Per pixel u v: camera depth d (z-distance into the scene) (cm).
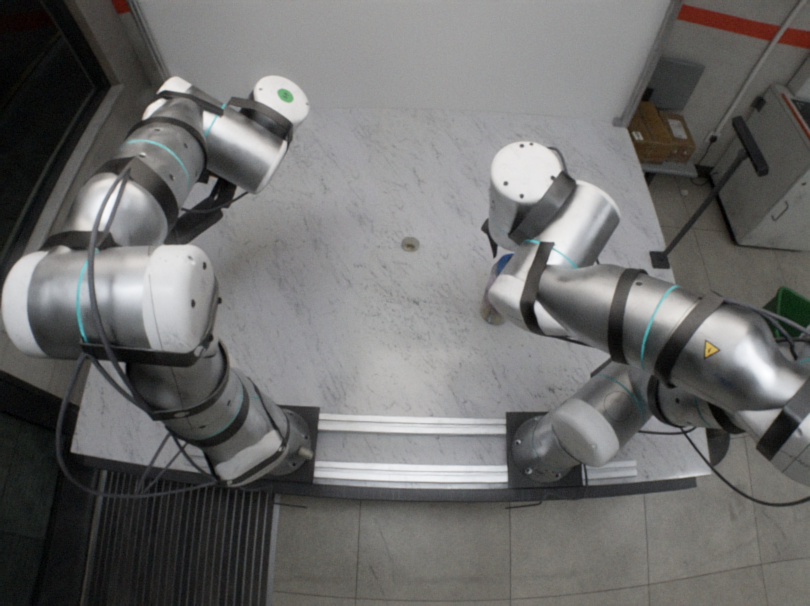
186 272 33.7
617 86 146.8
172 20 125.9
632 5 117.5
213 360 42.7
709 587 151.5
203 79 149.0
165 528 165.0
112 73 173.2
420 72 148.2
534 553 163.1
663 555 159.6
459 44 137.4
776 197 189.8
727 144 226.4
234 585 156.2
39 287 31.0
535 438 90.5
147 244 42.0
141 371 39.5
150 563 157.8
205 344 36.9
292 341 120.9
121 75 178.7
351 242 135.4
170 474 104.2
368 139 155.3
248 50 139.2
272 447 64.9
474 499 102.9
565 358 118.8
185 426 45.0
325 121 159.8
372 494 103.5
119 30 170.4
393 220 139.1
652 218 140.8
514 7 123.8
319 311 125.0
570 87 149.6
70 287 31.4
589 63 139.6
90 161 166.1
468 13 126.9
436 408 112.9
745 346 36.0
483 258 133.0
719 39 168.5
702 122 215.1
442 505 172.5
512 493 103.4
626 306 46.0
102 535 161.5
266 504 171.7
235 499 172.2
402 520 169.9
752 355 35.5
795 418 30.9
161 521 166.2
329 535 166.8
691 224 113.9
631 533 164.9
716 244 230.8
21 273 31.4
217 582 156.2
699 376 39.4
